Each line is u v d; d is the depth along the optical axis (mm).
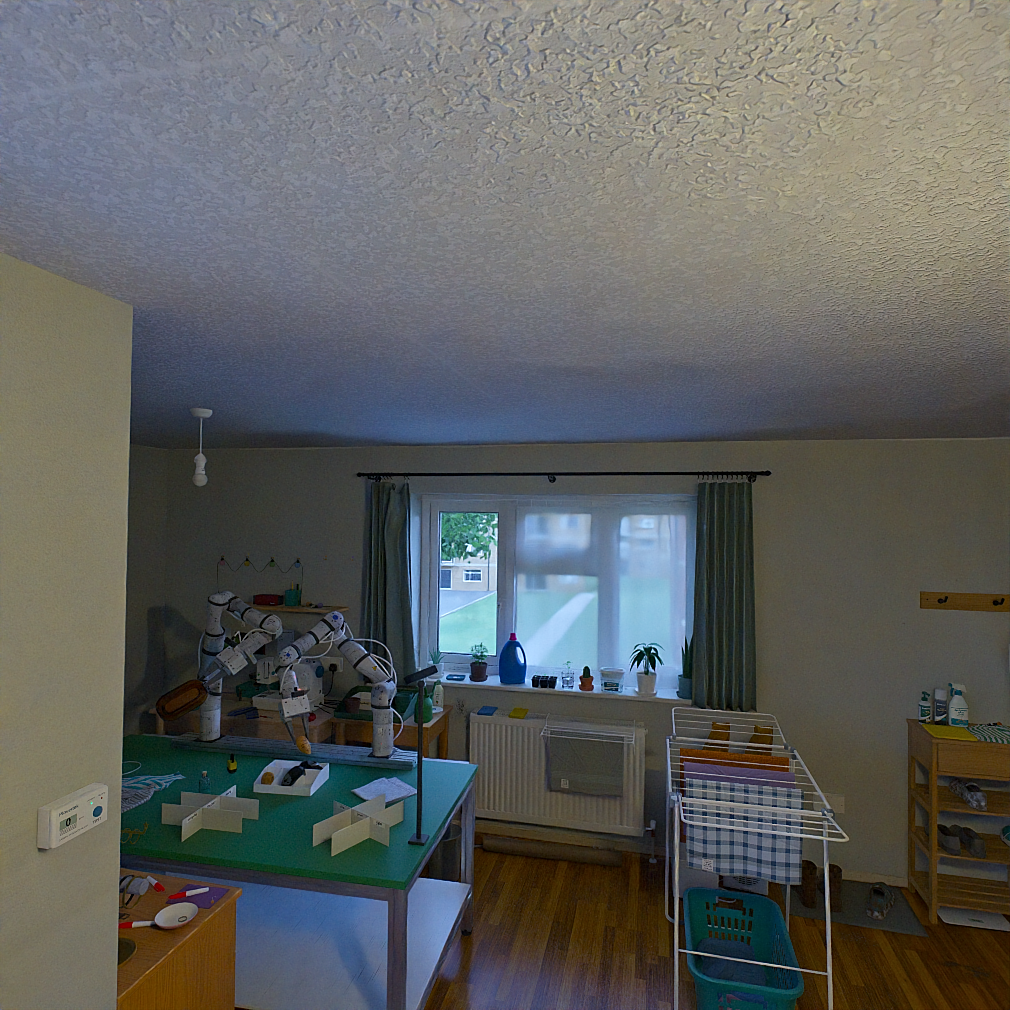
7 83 663
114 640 1329
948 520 3305
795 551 3470
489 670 4053
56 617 1200
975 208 900
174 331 1556
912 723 3236
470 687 3821
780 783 2474
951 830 3188
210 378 2088
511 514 4041
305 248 1063
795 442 3481
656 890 3249
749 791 2365
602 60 619
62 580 1212
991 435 3193
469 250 1063
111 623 1322
